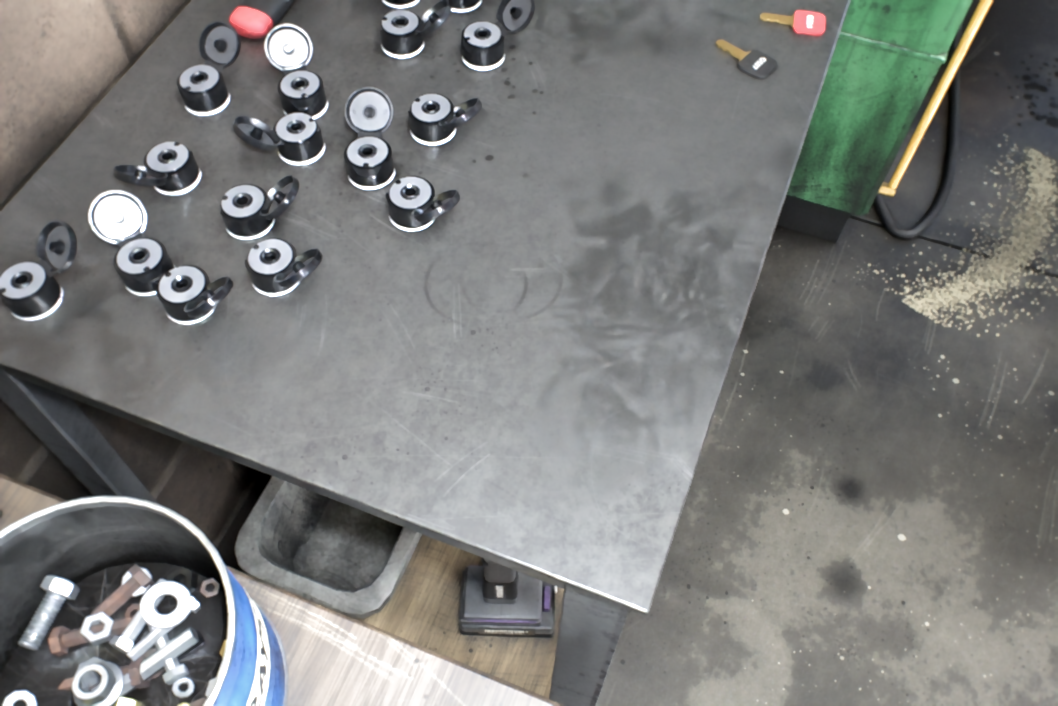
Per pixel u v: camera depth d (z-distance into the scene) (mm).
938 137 1939
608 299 615
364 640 497
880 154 1520
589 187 666
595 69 730
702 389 580
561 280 623
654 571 519
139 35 753
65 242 593
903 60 1370
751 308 1708
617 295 617
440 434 562
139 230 612
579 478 548
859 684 1362
